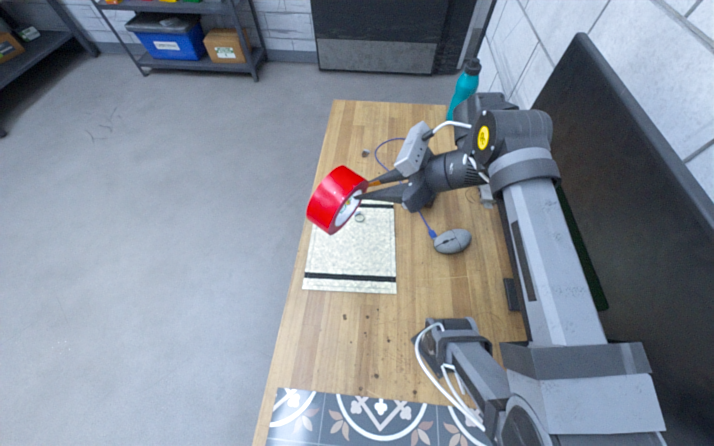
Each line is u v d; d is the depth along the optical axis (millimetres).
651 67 452
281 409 529
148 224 1629
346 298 647
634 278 288
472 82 845
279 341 596
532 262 224
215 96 2318
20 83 2430
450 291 655
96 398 1160
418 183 379
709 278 224
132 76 2486
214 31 2315
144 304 1374
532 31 831
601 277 329
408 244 724
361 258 698
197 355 1248
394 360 576
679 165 260
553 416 182
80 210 1685
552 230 230
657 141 278
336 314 627
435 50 2279
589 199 356
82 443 1080
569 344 196
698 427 224
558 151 425
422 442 502
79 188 1780
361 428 513
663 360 254
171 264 1490
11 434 1095
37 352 1256
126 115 2184
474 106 329
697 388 227
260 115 2180
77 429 1104
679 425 237
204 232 1599
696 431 225
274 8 2264
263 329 1308
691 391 231
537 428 192
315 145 1992
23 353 1254
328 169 869
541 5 793
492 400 277
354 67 2462
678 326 244
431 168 376
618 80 336
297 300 645
